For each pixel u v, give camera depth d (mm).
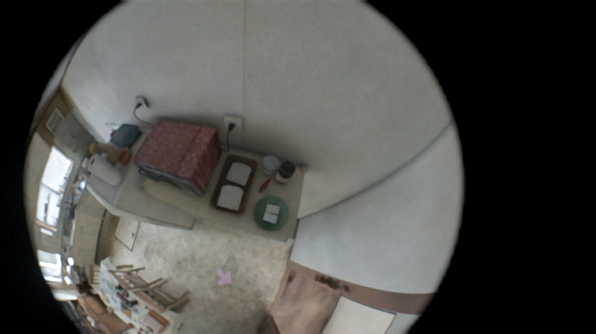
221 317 1362
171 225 1275
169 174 497
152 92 506
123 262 1552
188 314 1341
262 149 748
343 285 560
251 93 441
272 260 1722
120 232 1752
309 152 636
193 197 684
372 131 355
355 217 743
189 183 494
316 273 936
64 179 906
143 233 1792
